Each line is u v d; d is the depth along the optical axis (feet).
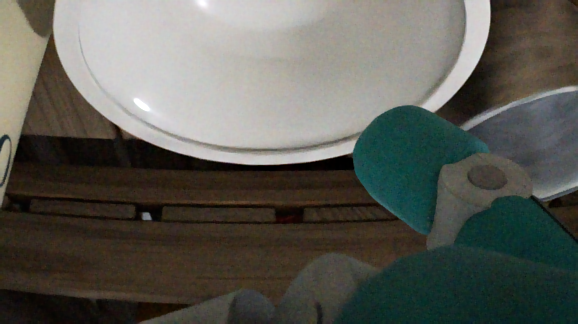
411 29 0.617
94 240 1.038
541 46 0.644
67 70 0.568
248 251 1.043
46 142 1.791
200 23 0.694
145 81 0.640
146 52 0.631
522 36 0.666
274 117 0.707
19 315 1.448
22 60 0.592
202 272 1.008
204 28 0.698
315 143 0.708
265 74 0.714
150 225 1.069
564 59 0.620
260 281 1.001
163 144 0.676
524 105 0.872
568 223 1.083
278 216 1.982
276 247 1.051
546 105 0.851
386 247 1.055
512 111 0.875
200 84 0.684
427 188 0.312
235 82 0.703
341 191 1.129
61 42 0.537
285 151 0.707
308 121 0.704
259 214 1.098
